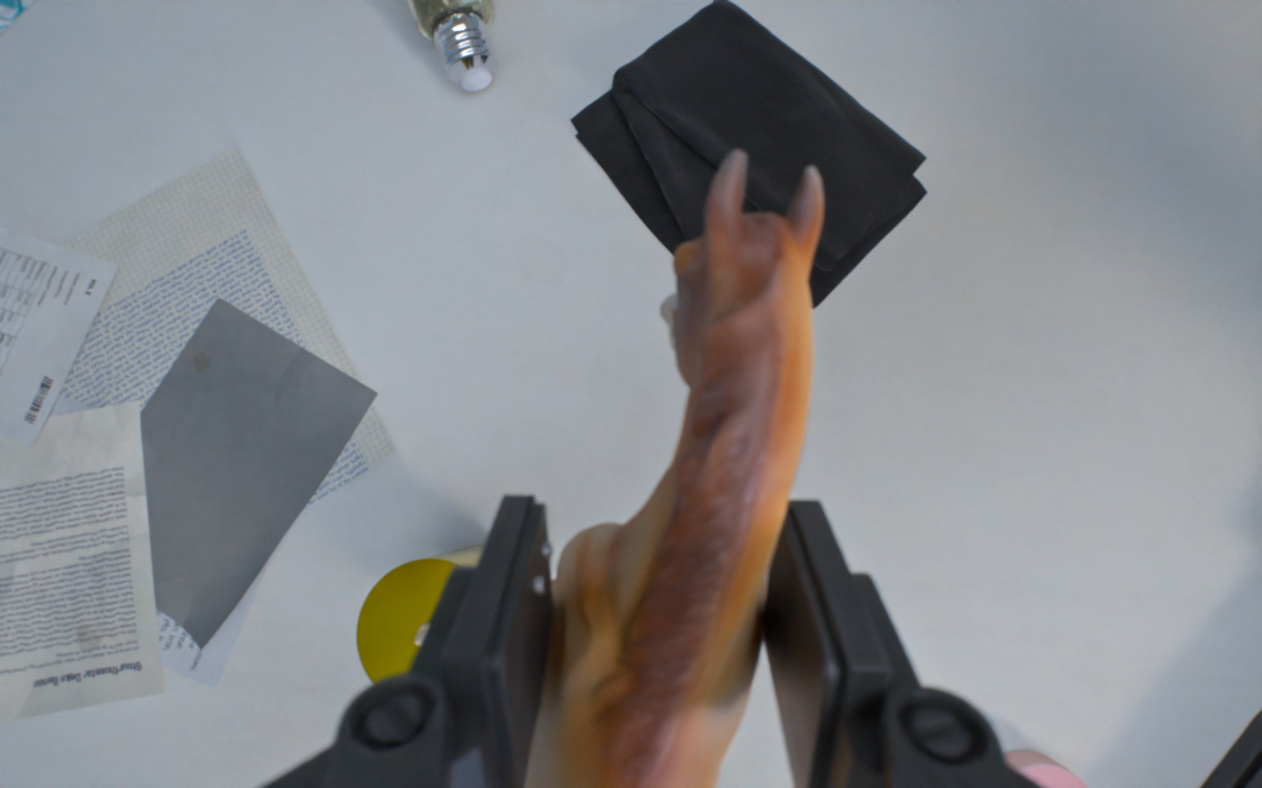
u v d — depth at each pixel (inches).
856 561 17.87
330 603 18.03
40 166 20.01
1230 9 19.81
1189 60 19.61
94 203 19.80
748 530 3.48
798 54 19.15
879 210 18.44
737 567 3.52
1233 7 19.81
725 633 3.76
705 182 18.86
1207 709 17.15
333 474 18.47
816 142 18.46
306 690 17.74
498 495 18.33
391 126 19.90
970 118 19.51
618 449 18.42
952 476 18.11
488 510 18.28
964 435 18.25
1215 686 17.22
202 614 17.92
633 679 3.74
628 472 18.33
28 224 19.76
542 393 18.68
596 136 19.39
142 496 18.46
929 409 18.37
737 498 3.39
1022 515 17.93
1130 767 17.00
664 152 18.80
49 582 18.23
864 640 3.21
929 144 19.43
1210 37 19.70
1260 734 16.61
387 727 2.88
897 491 18.09
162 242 19.55
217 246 19.49
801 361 3.60
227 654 17.89
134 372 19.02
